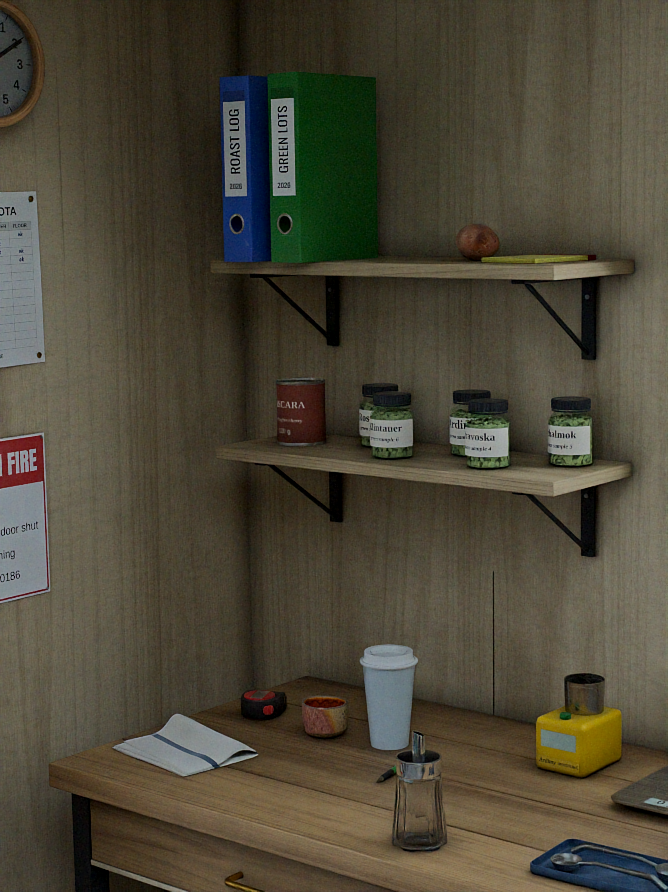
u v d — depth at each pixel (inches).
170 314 122.69
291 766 108.21
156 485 122.96
